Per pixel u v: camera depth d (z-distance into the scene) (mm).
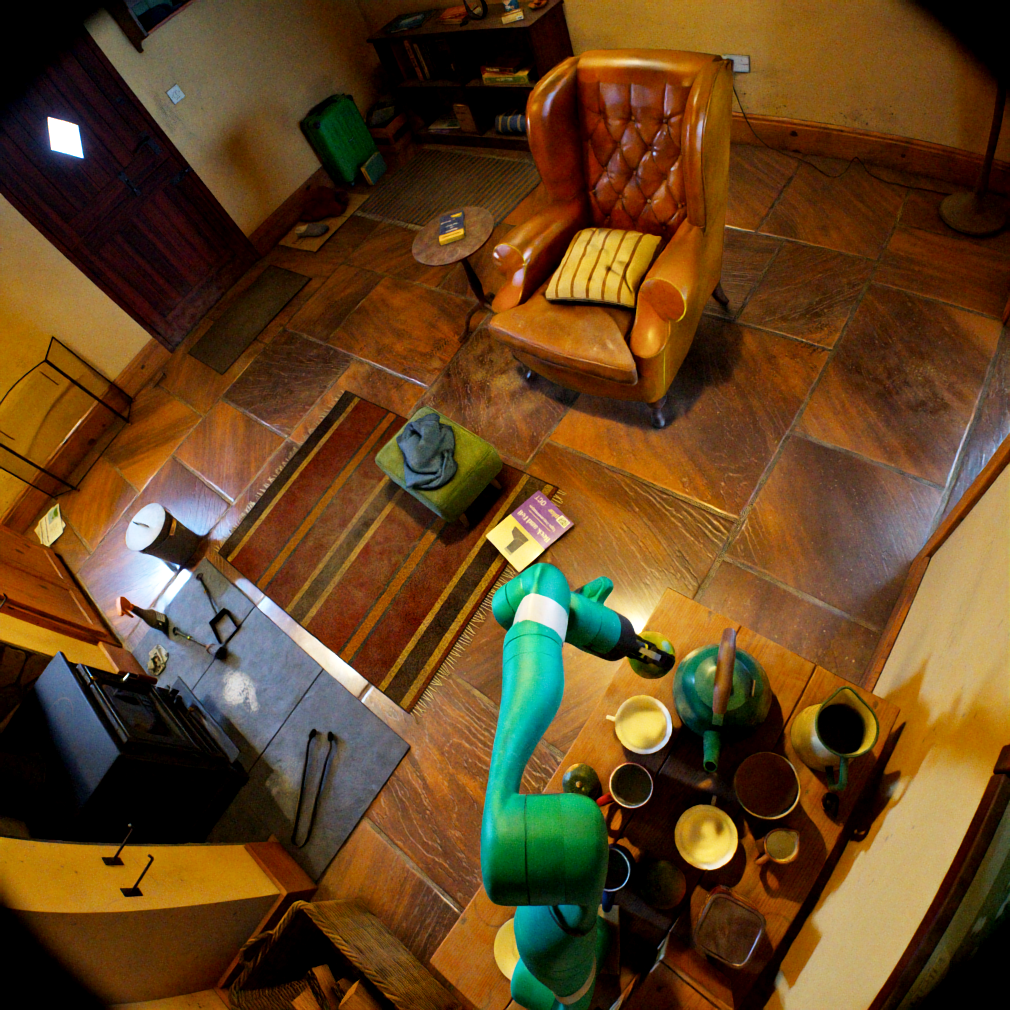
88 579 2919
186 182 3305
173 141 3129
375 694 2113
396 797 1909
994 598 828
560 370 2144
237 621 2459
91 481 3334
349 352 3098
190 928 1387
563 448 2378
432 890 1732
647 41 2775
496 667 2021
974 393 1938
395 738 2001
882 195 2508
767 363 2268
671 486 2145
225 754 2025
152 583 2746
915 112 2276
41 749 1645
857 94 2382
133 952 1234
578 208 2185
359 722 2070
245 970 1461
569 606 713
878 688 1420
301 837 1926
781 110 2685
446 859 1765
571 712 1872
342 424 2835
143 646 2563
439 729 1977
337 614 2318
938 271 2221
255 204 3716
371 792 1934
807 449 2047
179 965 1406
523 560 2151
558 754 1824
